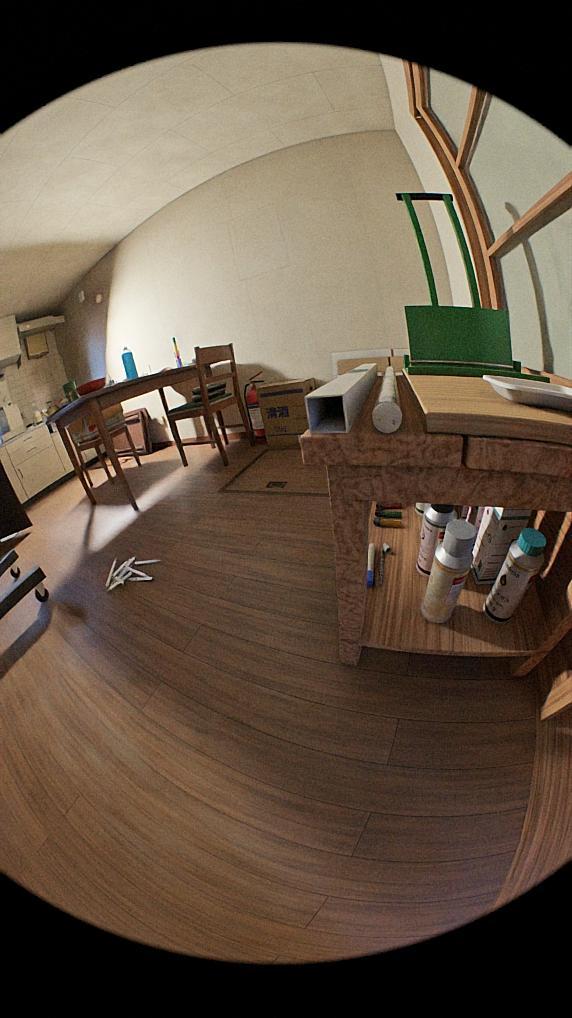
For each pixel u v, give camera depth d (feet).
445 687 1.285
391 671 1.528
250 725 1.373
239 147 2.047
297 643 1.916
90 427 5.679
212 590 2.593
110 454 4.047
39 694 1.452
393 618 1.511
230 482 4.883
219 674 1.761
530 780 0.416
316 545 2.918
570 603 0.727
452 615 1.387
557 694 0.693
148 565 3.127
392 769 0.926
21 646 1.963
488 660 1.312
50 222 2.169
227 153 2.211
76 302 6.702
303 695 1.525
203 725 1.388
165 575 2.909
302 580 2.507
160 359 6.989
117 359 7.587
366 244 3.524
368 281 4.033
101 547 3.723
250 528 3.454
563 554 1.116
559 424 0.457
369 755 1.052
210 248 4.546
